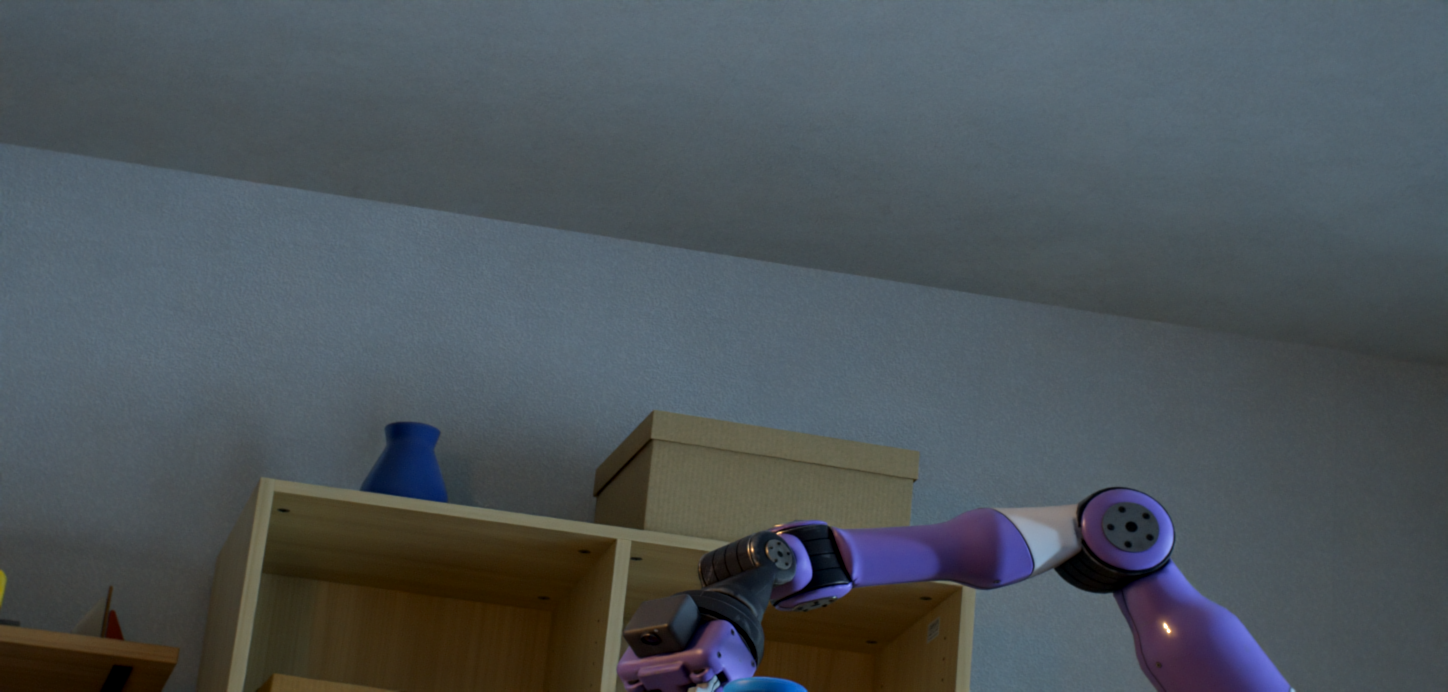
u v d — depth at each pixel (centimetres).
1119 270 529.5
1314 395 548.8
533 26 466.6
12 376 500.6
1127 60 464.0
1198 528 535.2
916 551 225.4
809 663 509.0
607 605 467.4
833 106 483.2
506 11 463.1
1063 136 487.1
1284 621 532.5
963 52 465.1
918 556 225.5
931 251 527.7
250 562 456.7
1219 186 499.0
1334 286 529.6
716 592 213.6
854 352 533.1
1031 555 227.1
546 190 516.4
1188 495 537.0
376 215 523.4
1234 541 535.8
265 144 508.0
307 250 518.6
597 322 525.1
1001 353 538.9
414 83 485.5
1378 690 531.7
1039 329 542.0
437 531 472.3
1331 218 506.6
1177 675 227.5
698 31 464.7
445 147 504.6
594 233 530.1
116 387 503.6
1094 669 522.2
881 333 535.4
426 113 494.3
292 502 465.1
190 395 505.7
